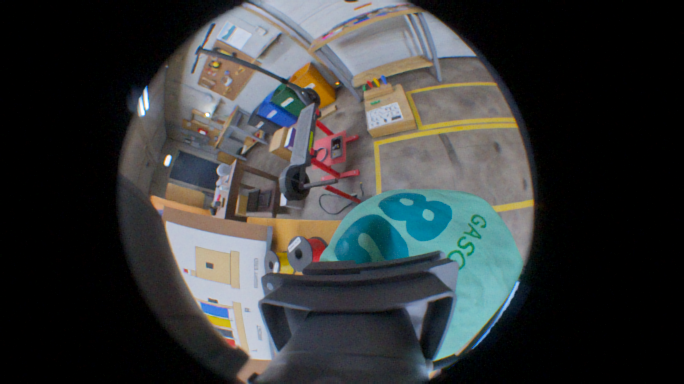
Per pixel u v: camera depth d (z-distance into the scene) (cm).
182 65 72.6
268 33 81.8
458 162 73.2
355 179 124.2
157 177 211.7
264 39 89.2
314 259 21.4
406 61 91.1
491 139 54.0
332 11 57.5
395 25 61.3
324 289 5.9
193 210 160.1
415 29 51.3
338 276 6.5
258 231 32.5
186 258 22.9
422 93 95.9
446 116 80.7
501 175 48.4
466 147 69.3
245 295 27.3
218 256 27.0
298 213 158.3
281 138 153.1
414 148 96.6
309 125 96.5
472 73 56.2
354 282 5.8
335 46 103.4
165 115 152.0
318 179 151.2
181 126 209.4
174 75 79.6
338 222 24.2
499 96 39.7
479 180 61.2
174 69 69.0
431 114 89.6
